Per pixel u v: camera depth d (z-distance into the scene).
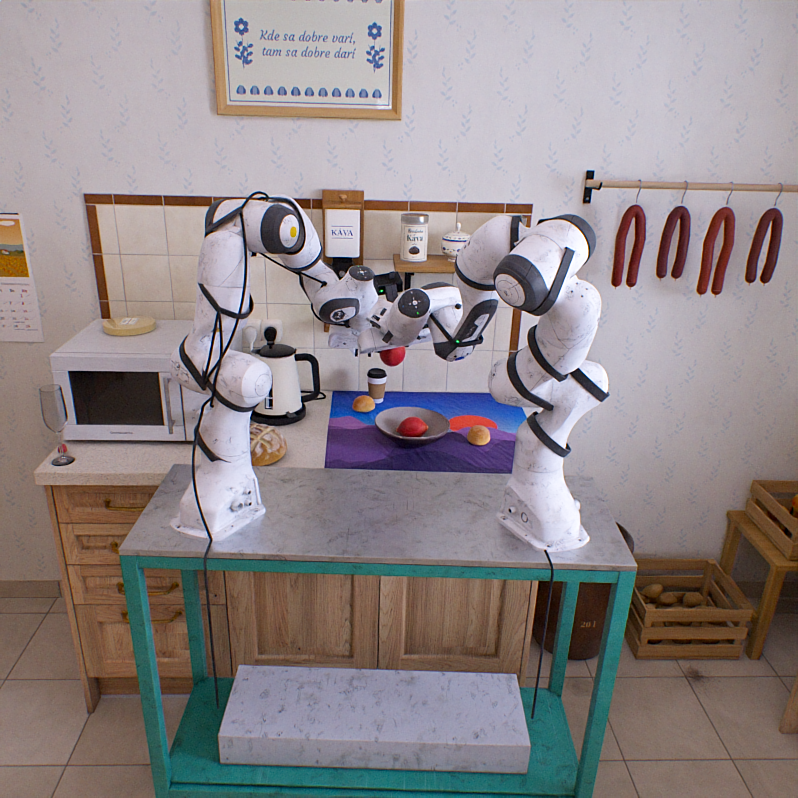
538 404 1.483
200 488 1.535
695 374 2.446
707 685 2.396
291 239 1.458
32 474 2.515
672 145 2.145
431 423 2.075
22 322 2.292
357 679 1.955
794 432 2.548
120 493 1.919
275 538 1.519
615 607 1.506
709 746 2.164
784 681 2.422
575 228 1.253
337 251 2.120
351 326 1.925
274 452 1.888
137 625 1.547
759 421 2.526
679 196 2.205
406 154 2.130
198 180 2.140
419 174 2.154
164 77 2.026
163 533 1.525
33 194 2.140
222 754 1.795
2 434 2.450
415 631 2.133
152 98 2.047
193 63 2.014
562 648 1.996
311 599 2.072
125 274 2.236
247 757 1.797
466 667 2.193
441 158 2.138
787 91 2.095
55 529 1.948
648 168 2.169
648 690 2.368
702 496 2.643
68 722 2.183
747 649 2.529
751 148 2.156
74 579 2.015
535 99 2.081
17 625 2.578
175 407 1.950
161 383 1.921
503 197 2.189
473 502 1.680
